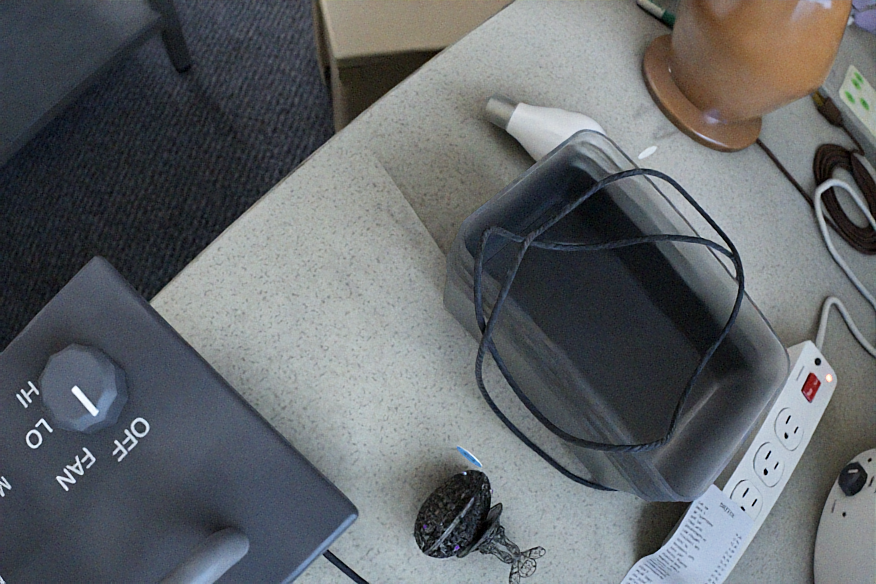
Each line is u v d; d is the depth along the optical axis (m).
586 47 0.492
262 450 0.217
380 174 0.461
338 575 0.403
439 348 0.434
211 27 1.356
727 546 0.368
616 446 0.298
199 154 1.278
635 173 0.329
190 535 0.211
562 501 0.412
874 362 0.432
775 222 0.459
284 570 0.208
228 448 0.217
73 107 1.312
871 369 0.430
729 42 0.348
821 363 0.396
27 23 1.108
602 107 0.478
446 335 0.436
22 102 1.059
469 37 0.491
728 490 0.377
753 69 0.350
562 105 0.477
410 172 0.462
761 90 0.367
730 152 0.472
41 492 0.213
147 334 0.225
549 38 0.493
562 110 0.421
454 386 0.429
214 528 0.211
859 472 0.359
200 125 1.294
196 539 0.210
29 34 1.100
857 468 0.363
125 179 1.268
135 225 1.245
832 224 0.455
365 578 0.403
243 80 1.318
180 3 1.377
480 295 0.318
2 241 1.242
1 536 0.209
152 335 0.225
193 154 1.278
